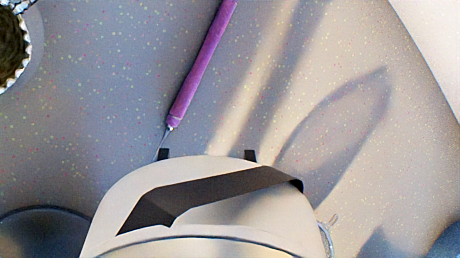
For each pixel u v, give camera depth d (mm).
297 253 78
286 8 275
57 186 288
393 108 314
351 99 304
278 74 288
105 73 271
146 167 135
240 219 101
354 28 287
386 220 349
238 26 274
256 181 108
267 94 291
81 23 260
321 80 295
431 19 254
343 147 315
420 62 306
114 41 266
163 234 84
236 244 77
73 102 273
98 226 123
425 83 313
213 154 298
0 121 270
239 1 269
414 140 328
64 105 273
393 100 311
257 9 272
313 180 319
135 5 261
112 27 263
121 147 286
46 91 269
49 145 279
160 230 85
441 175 349
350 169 323
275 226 100
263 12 273
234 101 289
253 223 100
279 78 289
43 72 265
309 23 281
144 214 90
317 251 99
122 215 117
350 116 308
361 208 338
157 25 266
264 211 105
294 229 101
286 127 301
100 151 285
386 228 353
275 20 276
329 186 324
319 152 313
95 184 291
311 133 306
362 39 291
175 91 281
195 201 90
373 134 317
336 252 348
